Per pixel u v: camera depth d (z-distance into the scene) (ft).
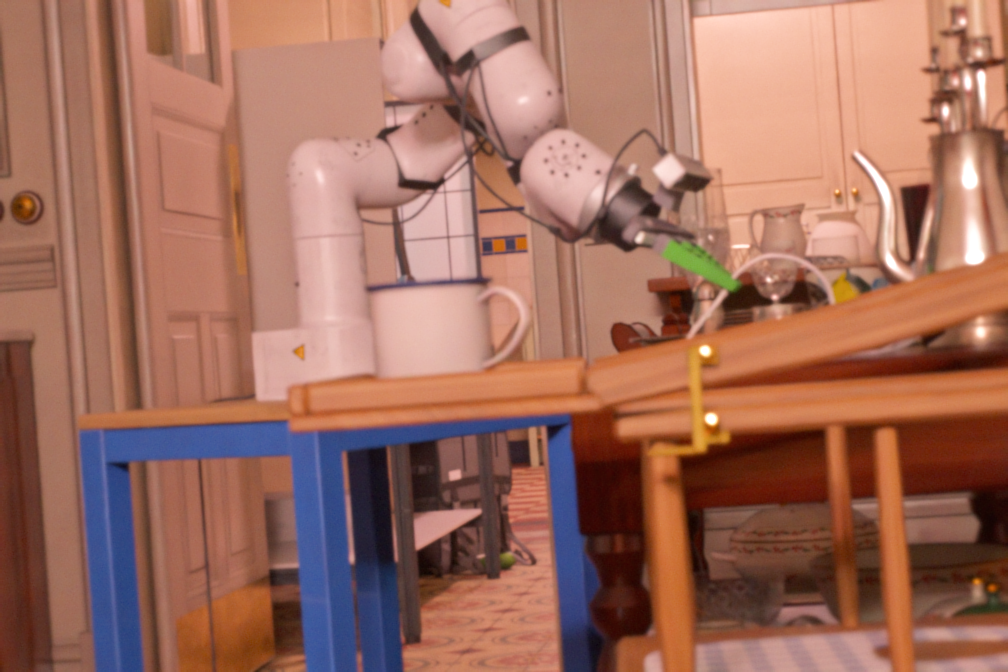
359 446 7.167
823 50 26.743
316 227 7.812
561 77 15.202
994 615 5.551
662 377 4.418
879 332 4.398
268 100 19.534
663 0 15.108
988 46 7.258
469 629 20.132
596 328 15.260
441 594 23.120
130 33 16.103
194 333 17.282
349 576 7.082
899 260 6.711
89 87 15.691
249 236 19.569
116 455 7.580
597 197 6.867
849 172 26.710
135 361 16.168
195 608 16.671
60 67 15.675
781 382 6.302
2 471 14.922
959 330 6.576
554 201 6.944
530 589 22.980
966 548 8.260
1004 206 6.523
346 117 19.433
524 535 29.333
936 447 6.398
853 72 26.697
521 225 46.372
